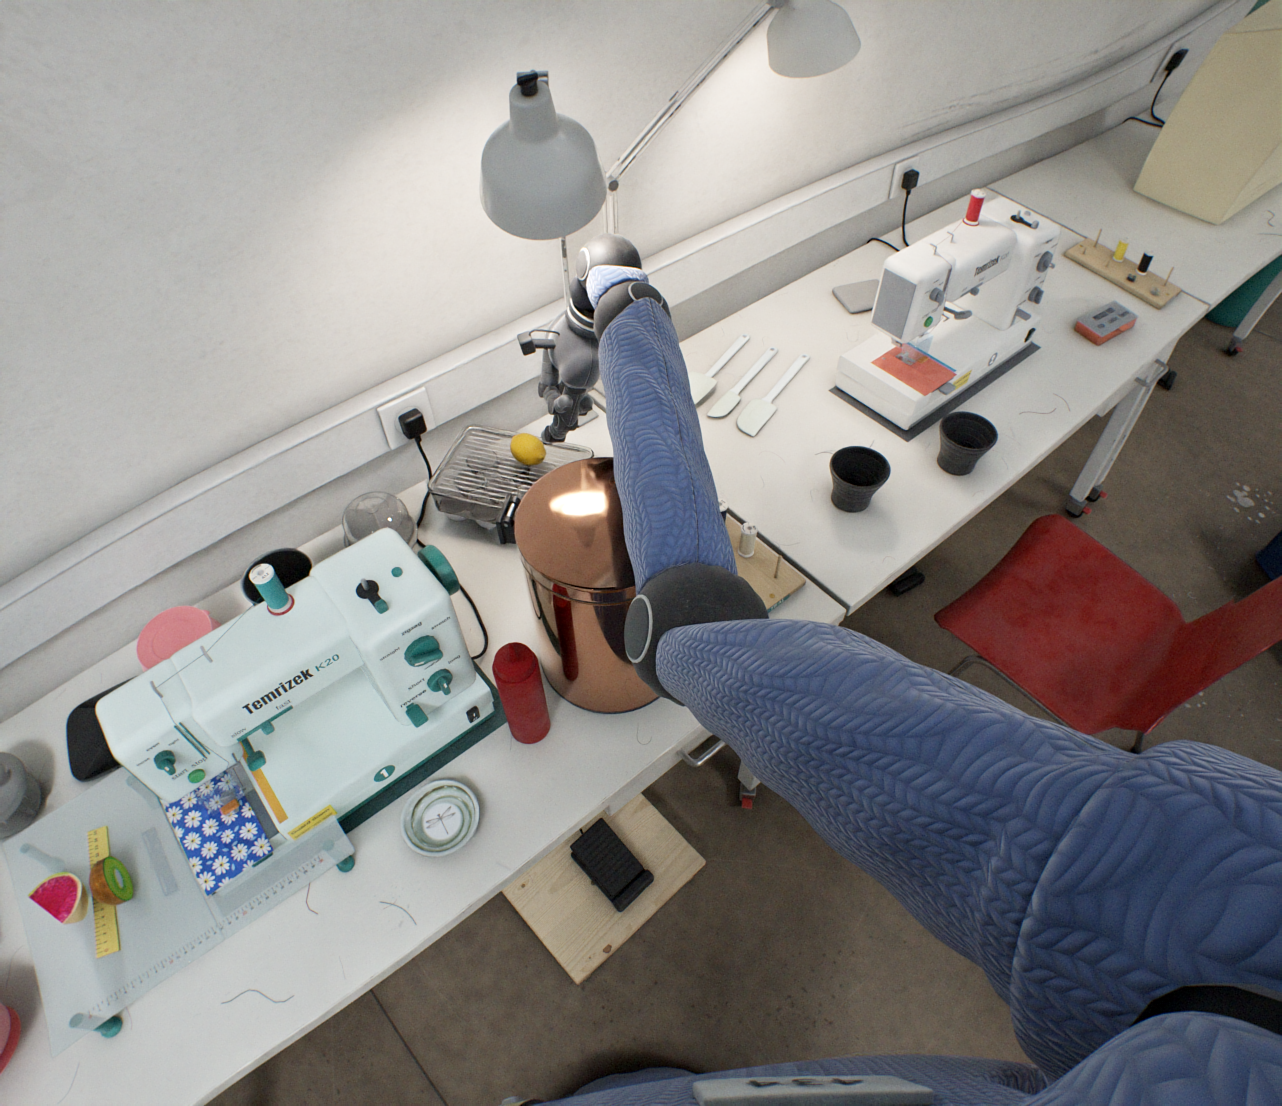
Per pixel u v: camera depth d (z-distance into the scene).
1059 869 0.245
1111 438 1.983
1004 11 1.637
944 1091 0.232
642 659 0.618
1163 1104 0.136
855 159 1.650
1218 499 2.267
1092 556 1.556
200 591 1.261
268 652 0.824
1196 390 2.584
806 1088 0.215
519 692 0.930
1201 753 0.252
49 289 0.837
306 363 1.136
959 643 1.985
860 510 1.276
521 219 0.834
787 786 0.422
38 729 1.067
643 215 1.375
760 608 0.623
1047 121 1.992
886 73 1.531
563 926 1.513
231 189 0.913
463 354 1.278
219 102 0.835
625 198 1.325
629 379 0.783
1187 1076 0.139
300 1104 1.386
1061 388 1.460
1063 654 1.437
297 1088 1.404
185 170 0.860
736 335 1.577
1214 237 1.834
